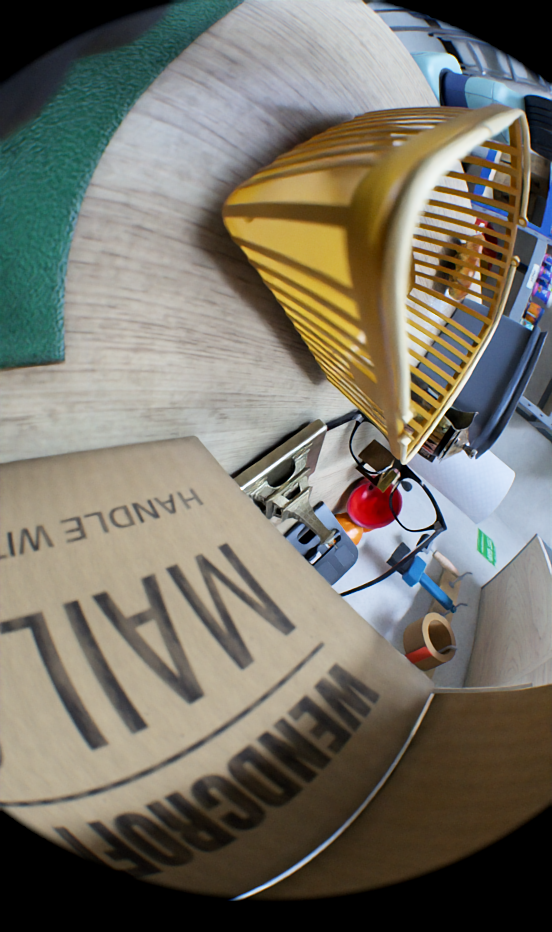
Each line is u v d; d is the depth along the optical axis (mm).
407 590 564
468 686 328
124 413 107
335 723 51
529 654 248
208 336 113
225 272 97
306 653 69
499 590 546
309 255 113
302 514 204
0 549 51
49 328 62
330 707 55
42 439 84
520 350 257
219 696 51
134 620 59
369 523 476
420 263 153
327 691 60
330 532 196
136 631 57
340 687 61
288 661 66
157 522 90
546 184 498
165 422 126
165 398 118
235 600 78
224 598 77
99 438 104
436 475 442
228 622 71
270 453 194
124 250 67
